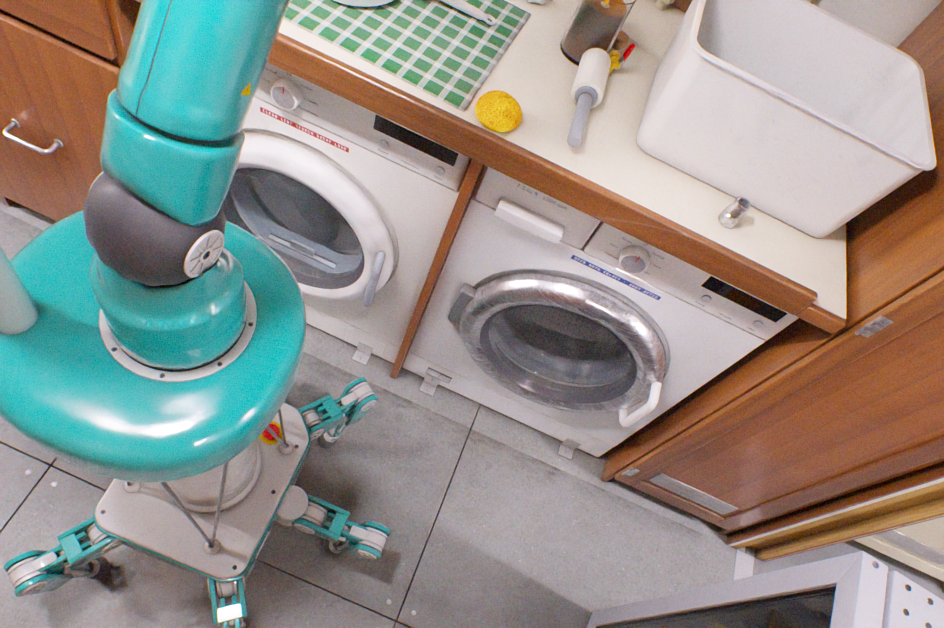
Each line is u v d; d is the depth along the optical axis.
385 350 1.654
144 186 0.505
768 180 0.966
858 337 0.953
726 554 1.704
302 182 1.152
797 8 1.007
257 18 0.462
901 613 0.781
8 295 0.626
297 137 1.129
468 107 0.954
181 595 1.317
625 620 1.333
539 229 1.062
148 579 1.315
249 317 0.755
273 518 1.191
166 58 0.457
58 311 0.700
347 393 1.377
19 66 1.129
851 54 1.031
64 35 1.025
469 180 1.028
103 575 1.271
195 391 0.698
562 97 1.027
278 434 1.248
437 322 1.456
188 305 0.614
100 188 0.532
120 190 0.526
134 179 0.503
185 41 0.452
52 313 0.697
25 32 1.051
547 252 1.144
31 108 1.220
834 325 0.955
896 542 1.647
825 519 1.422
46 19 1.009
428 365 1.638
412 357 1.634
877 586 0.791
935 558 1.649
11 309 0.642
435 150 1.035
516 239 1.145
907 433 1.099
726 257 0.922
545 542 1.587
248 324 0.750
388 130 1.036
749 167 0.959
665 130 0.960
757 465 1.355
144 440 0.663
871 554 1.829
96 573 1.251
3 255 0.601
